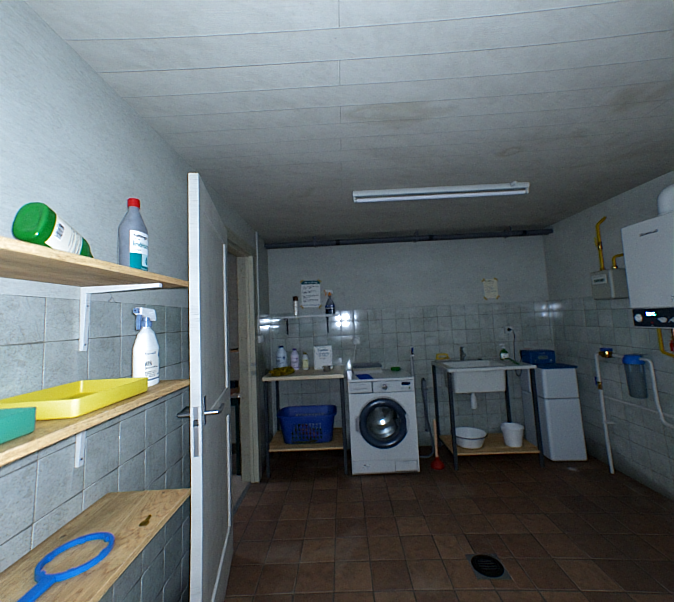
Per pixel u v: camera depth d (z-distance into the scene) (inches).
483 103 56.38
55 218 30.66
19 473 32.91
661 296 82.09
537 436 117.63
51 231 30.07
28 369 33.98
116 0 36.43
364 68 47.14
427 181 88.22
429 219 123.54
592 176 90.45
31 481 34.05
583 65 49.29
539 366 125.49
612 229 109.44
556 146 72.66
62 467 37.48
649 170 89.00
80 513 39.52
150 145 57.94
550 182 92.98
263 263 139.21
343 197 97.13
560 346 137.98
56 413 27.44
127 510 39.34
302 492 106.71
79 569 30.06
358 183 87.50
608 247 111.31
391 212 113.21
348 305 145.69
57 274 31.33
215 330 67.89
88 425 27.15
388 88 51.50
